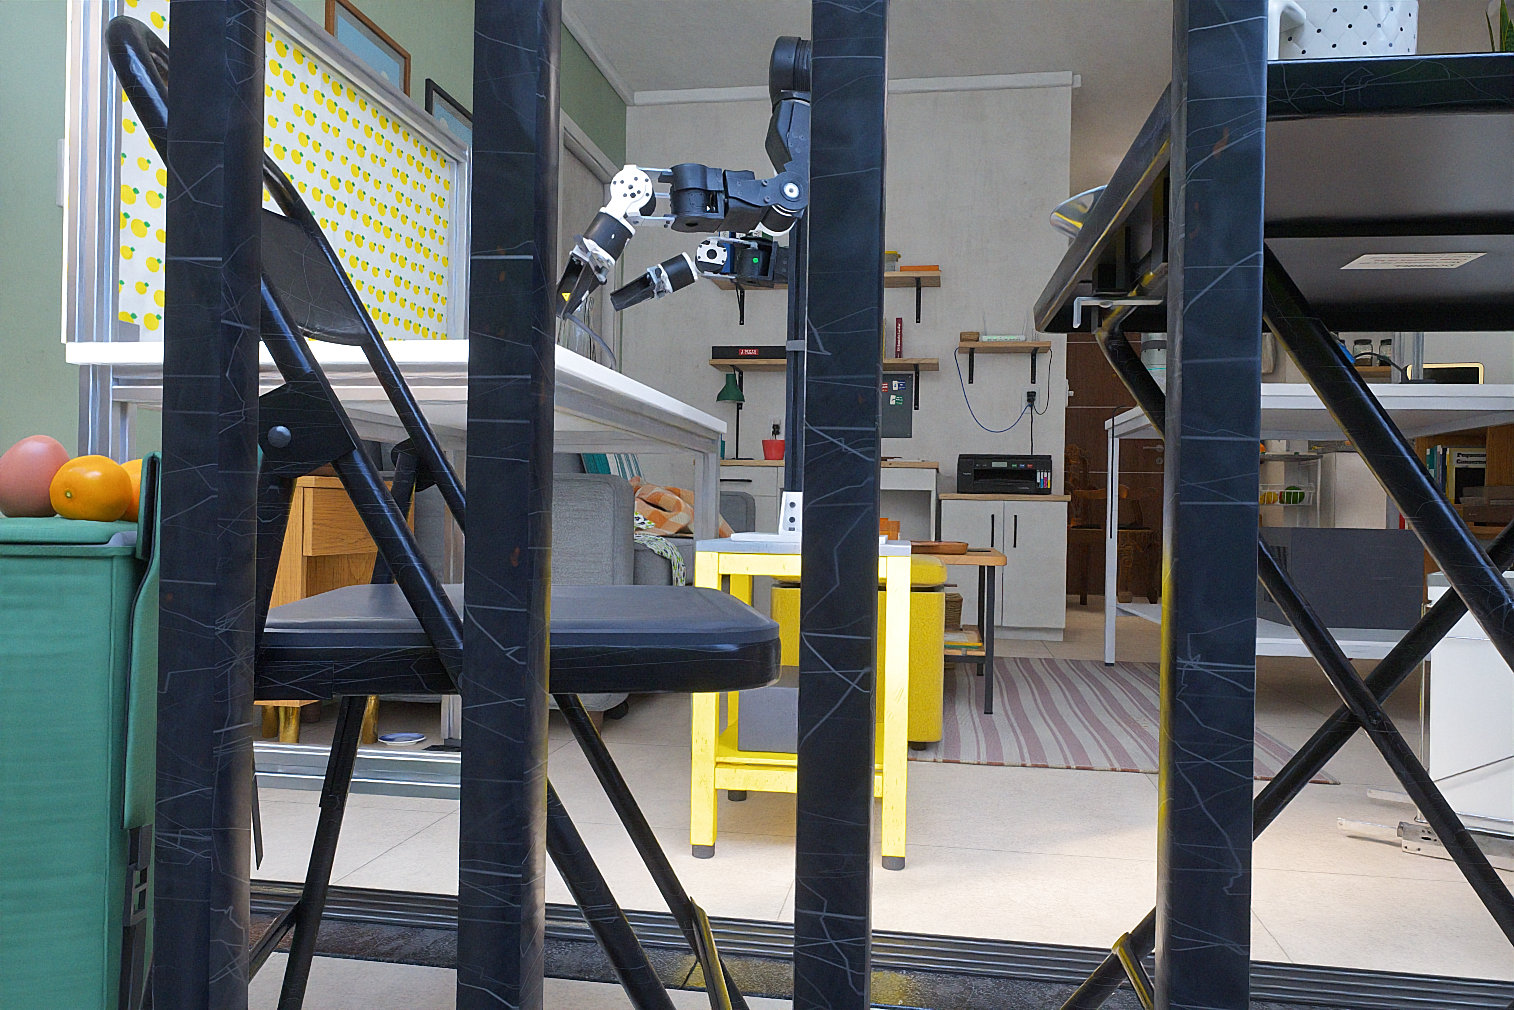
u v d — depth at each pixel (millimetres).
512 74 306
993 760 2294
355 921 1343
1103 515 7563
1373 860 1682
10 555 828
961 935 1348
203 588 322
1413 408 2707
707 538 2261
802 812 292
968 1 4307
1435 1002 1170
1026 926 1382
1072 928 1378
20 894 826
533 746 311
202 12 322
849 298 290
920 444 5097
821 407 291
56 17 1939
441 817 1821
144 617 863
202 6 322
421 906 1393
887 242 5124
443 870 1554
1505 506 3374
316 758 1291
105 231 1352
